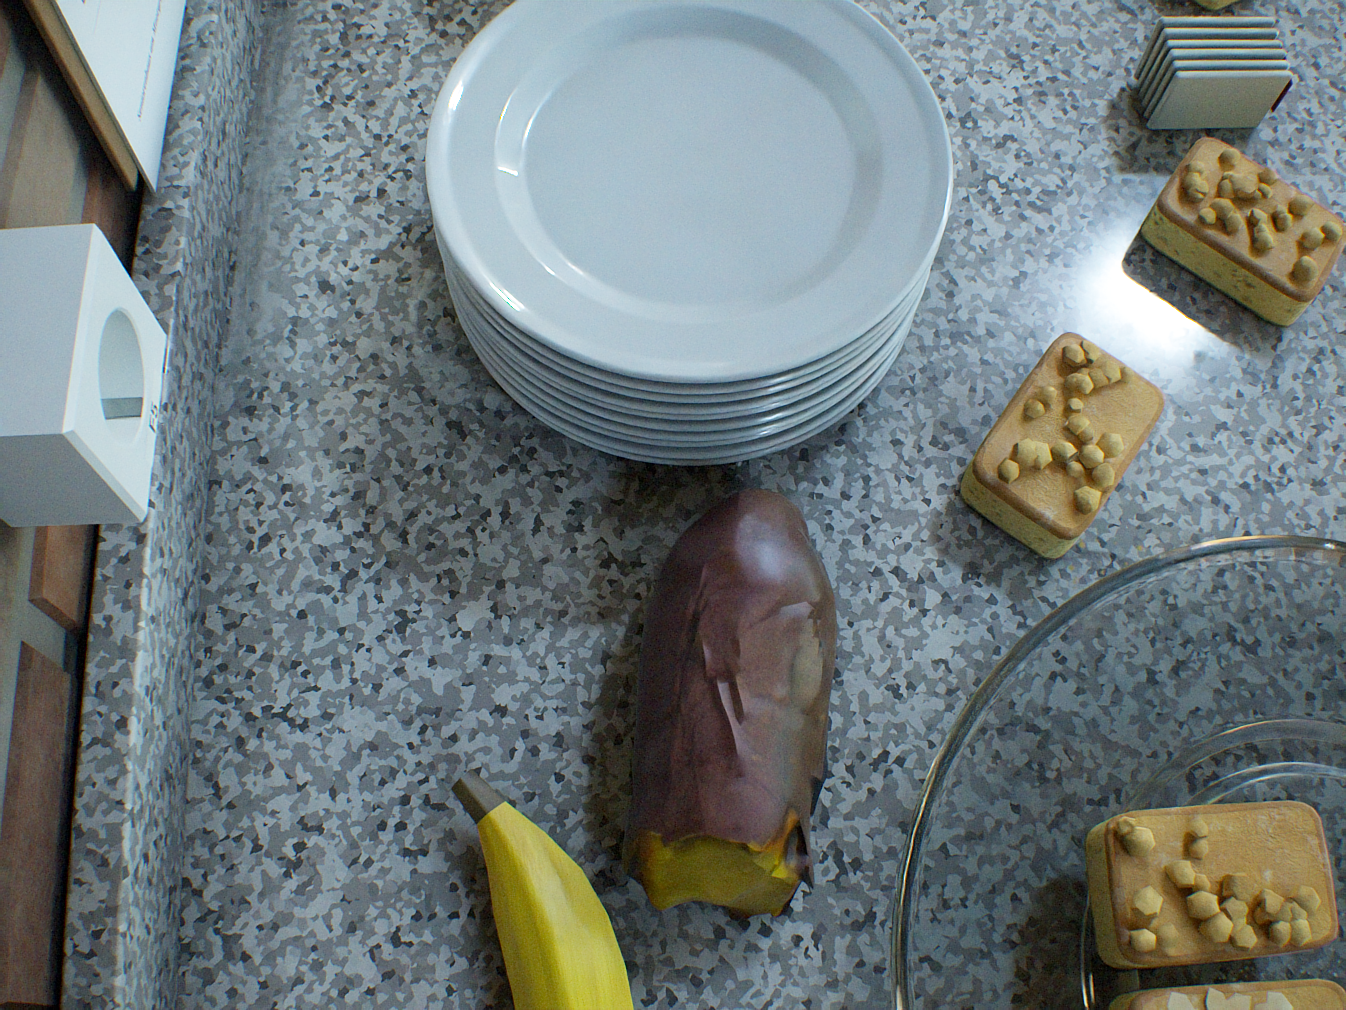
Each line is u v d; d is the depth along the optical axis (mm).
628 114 508
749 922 479
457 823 488
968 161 598
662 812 443
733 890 449
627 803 493
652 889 454
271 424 542
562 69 513
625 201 494
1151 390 528
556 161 500
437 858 483
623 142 504
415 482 535
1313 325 575
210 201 537
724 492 538
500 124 497
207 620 513
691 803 439
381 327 559
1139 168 601
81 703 440
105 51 449
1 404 344
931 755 503
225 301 558
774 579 463
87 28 432
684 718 451
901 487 541
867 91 507
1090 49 624
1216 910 430
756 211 495
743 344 465
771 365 459
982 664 515
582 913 450
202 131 525
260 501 530
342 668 508
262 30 614
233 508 529
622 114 508
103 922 414
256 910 475
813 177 501
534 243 482
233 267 568
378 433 542
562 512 533
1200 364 565
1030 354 564
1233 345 569
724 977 472
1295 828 447
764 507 478
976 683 513
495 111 498
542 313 467
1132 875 441
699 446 508
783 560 467
